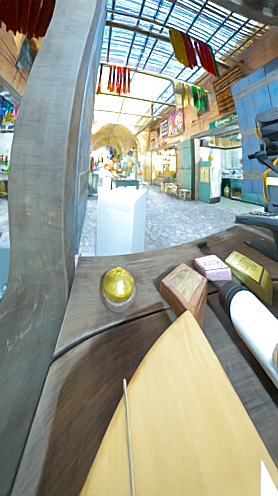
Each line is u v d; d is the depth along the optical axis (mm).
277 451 109
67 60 206
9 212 156
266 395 120
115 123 7184
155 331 129
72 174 235
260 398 118
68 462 96
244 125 1048
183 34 1423
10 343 137
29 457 98
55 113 191
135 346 120
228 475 75
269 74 821
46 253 161
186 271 191
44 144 182
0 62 1212
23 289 144
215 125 2942
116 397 105
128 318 138
